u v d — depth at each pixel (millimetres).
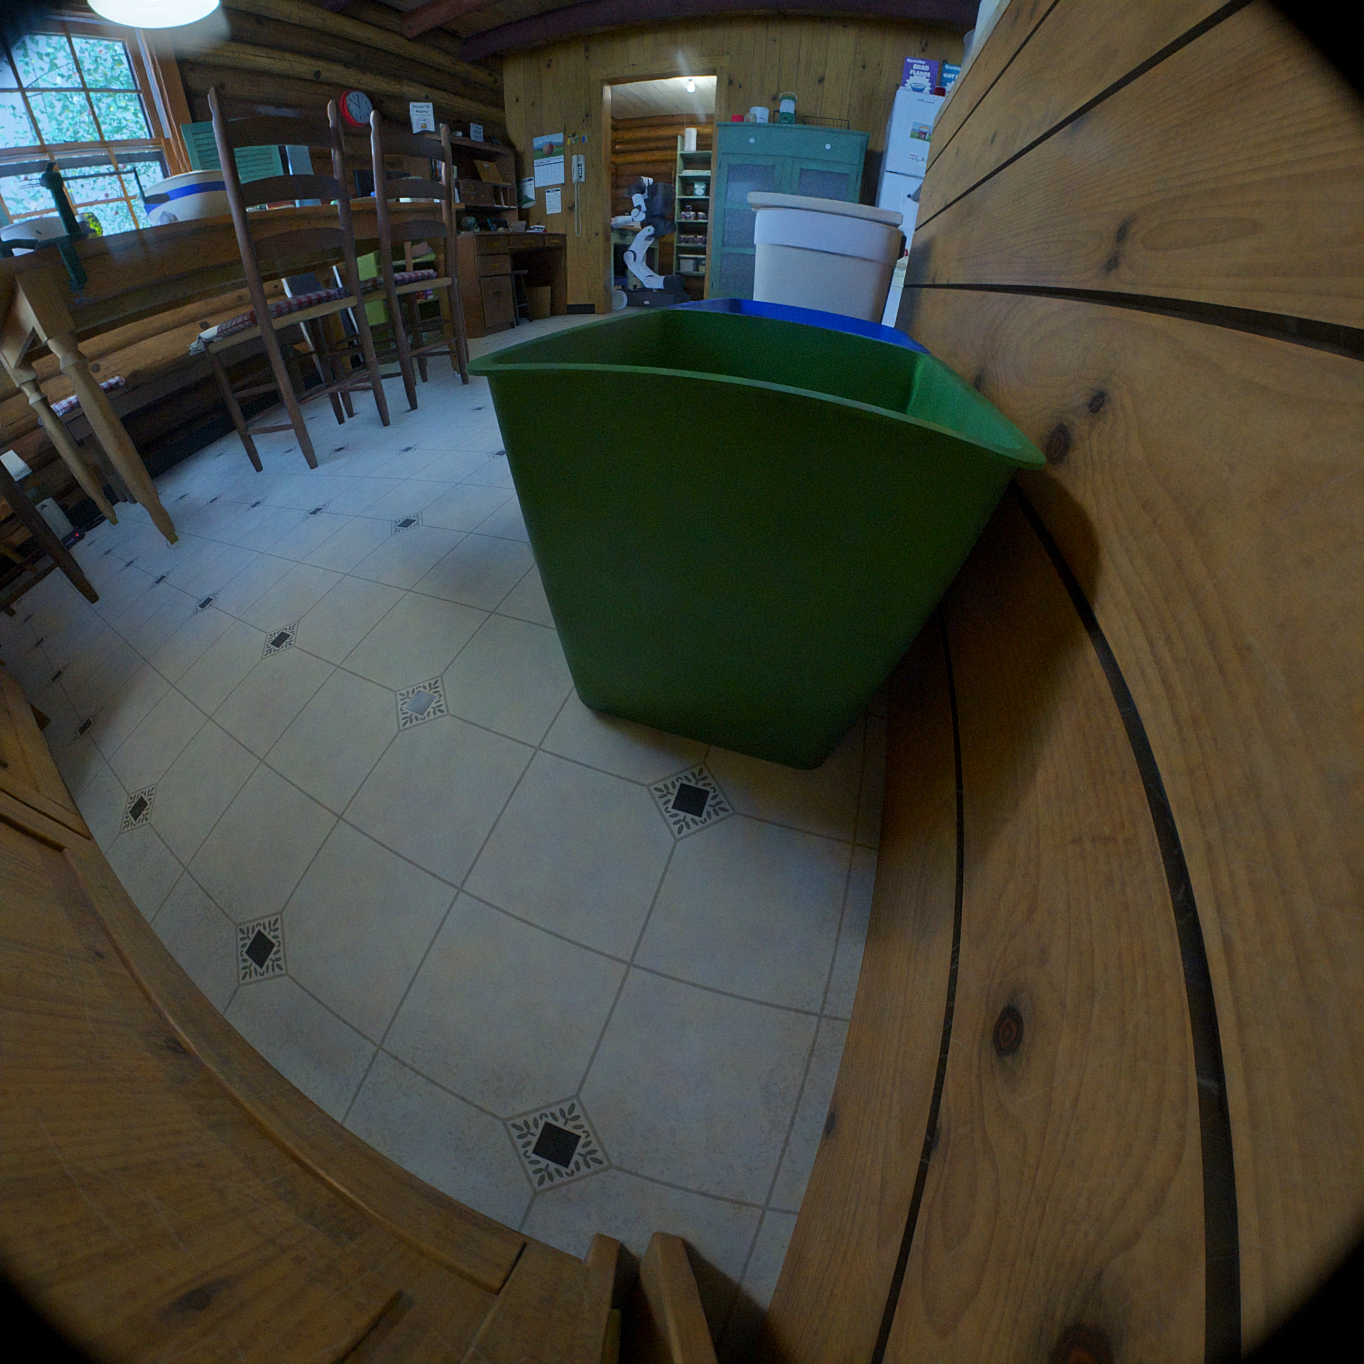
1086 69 100
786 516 251
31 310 275
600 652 414
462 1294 85
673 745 480
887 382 450
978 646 305
